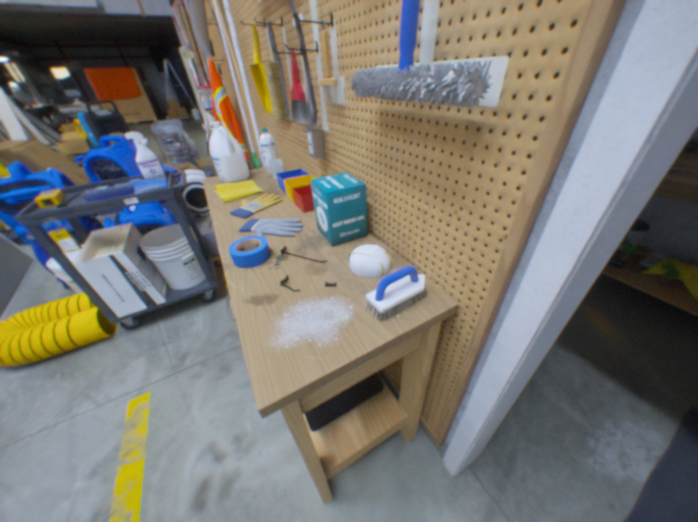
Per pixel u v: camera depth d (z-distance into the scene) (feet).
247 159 9.353
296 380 1.618
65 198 4.625
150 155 4.972
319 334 1.897
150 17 26.020
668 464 3.399
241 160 4.614
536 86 1.185
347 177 2.811
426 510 3.155
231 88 8.470
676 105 0.928
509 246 1.537
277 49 3.469
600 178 1.125
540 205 1.383
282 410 1.723
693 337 4.931
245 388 4.489
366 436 3.196
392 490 3.319
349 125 2.733
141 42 39.871
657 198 5.672
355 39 2.197
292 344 1.836
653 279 5.172
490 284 1.780
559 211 1.305
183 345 5.273
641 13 0.890
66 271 4.449
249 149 9.303
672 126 1.011
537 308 1.579
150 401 4.375
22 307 6.392
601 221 1.202
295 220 3.315
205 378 4.670
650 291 4.911
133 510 3.266
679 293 4.839
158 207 6.490
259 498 3.310
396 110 2.038
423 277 2.145
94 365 4.983
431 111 1.746
